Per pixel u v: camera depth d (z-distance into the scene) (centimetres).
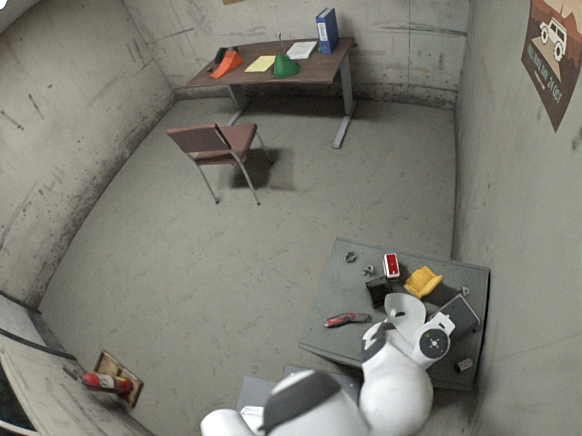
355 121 251.2
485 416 51.3
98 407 123.5
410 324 81.7
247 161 251.6
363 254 101.4
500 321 67.1
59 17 164.6
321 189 214.1
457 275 87.8
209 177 251.7
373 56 221.8
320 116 266.3
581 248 34.9
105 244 236.9
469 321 74.6
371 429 25.3
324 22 173.7
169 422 136.1
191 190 247.7
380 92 252.7
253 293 178.1
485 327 77.5
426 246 168.9
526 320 51.5
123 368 159.5
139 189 269.9
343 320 87.5
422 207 185.4
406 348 56.1
